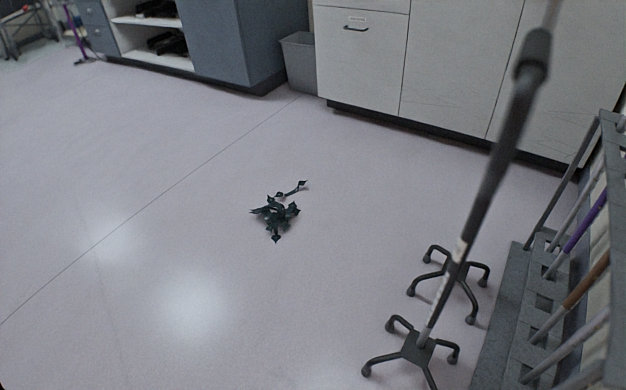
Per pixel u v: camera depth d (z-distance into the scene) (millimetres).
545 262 863
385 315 900
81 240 1168
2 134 1905
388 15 1259
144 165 1510
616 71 918
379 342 844
